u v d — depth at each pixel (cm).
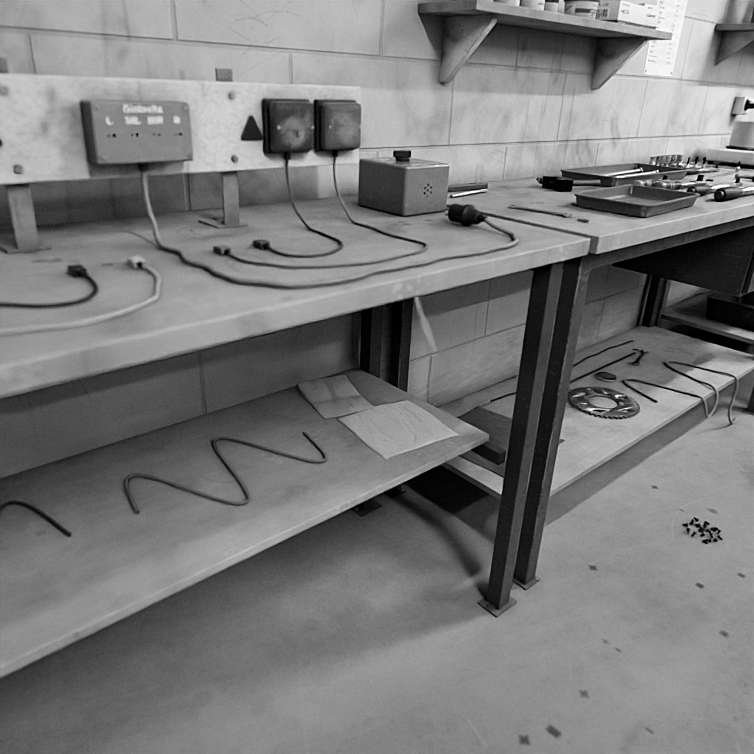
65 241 102.1
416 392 197.6
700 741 126.2
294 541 175.8
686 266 219.8
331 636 146.3
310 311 81.3
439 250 106.9
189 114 98.8
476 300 202.2
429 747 122.8
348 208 138.5
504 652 144.1
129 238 105.7
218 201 132.8
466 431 143.4
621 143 227.8
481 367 216.4
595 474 212.7
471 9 139.3
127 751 119.6
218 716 126.9
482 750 122.7
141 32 112.5
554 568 170.1
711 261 213.3
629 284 268.2
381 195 134.8
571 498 199.6
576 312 134.2
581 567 170.9
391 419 146.9
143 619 148.6
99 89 93.1
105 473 122.8
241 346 148.7
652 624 153.5
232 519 111.7
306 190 146.3
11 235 104.3
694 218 147.9
